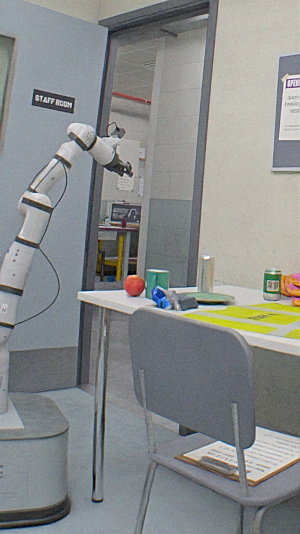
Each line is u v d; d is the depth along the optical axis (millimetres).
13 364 2711
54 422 1707
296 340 1383
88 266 3185
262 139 2523
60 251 3016
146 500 1233
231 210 2549
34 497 1519
